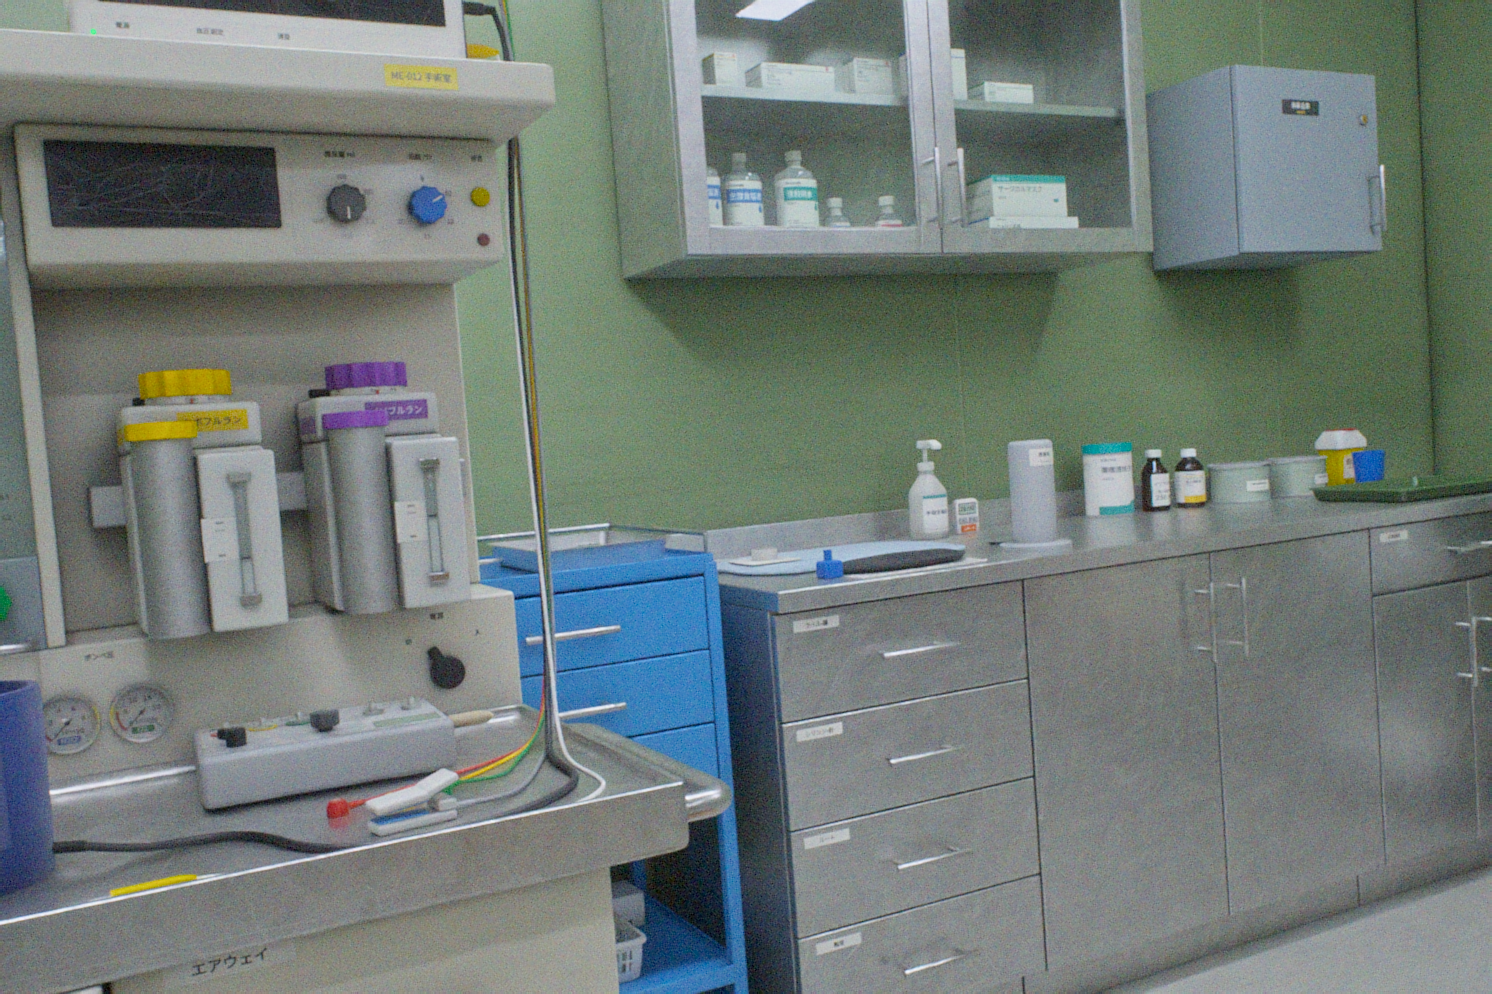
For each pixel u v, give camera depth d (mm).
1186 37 3318
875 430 2921
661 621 2147
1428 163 3707
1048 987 2501
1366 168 3204
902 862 2232
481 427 2520
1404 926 2764
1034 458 2445
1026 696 2378
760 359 2789
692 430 2720
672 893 2618
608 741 1267
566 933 1035
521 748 1188
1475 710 2945
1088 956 2453
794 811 2165
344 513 1188
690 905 2545
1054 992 2508
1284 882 2682
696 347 2721
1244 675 2623
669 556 2323
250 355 1339
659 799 992
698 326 2723
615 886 2507
